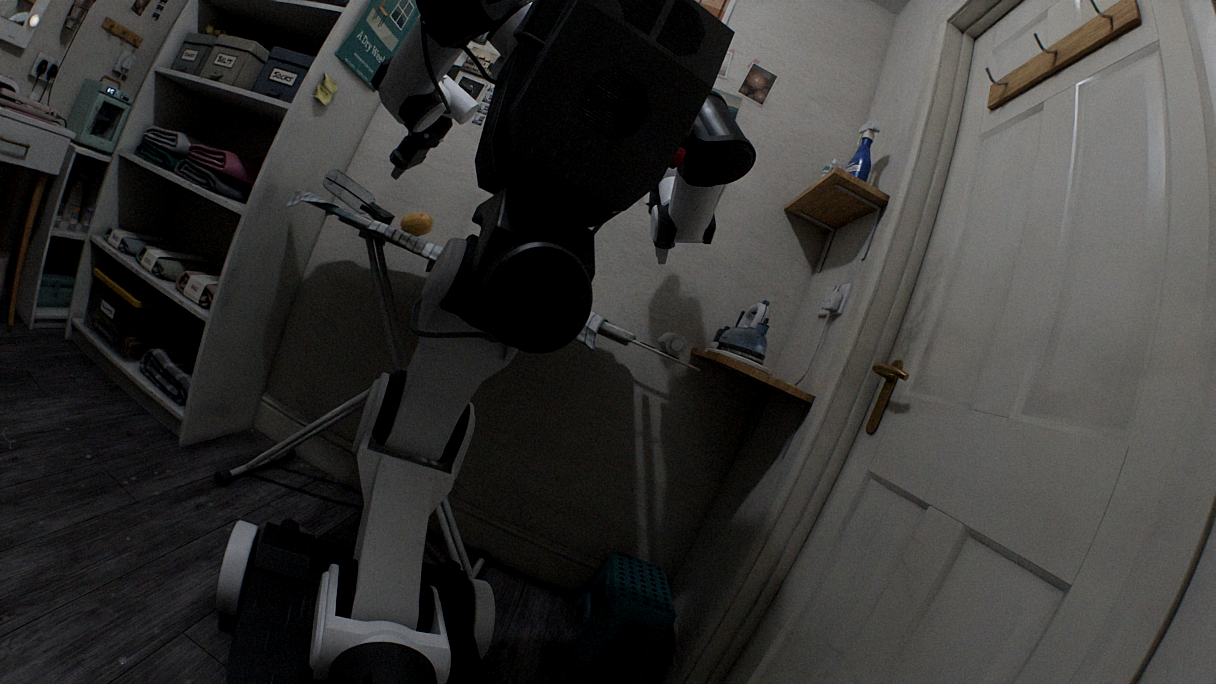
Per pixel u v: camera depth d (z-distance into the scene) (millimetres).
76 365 1105
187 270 1306
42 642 351
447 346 722
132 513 801
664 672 1142
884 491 831
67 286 1232
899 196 1020
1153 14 334
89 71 1093
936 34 1025
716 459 1504
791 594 955
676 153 606
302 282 1524
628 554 1517
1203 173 282
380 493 753
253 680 511
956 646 483
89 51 1041
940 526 631
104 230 1228
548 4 565
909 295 994
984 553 527
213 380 1236
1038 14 683
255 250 1233
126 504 809
